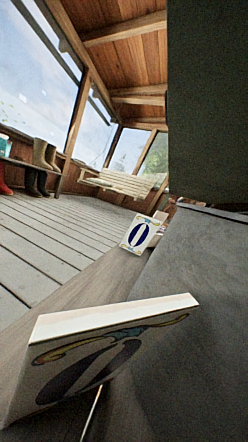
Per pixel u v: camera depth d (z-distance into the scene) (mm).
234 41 87
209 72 110
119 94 1710
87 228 877
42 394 55
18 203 963
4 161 1134
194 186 597
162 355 82
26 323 120
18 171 1380
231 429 52
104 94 1674
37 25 1112
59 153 1576
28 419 75
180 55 104
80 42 1173
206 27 84
